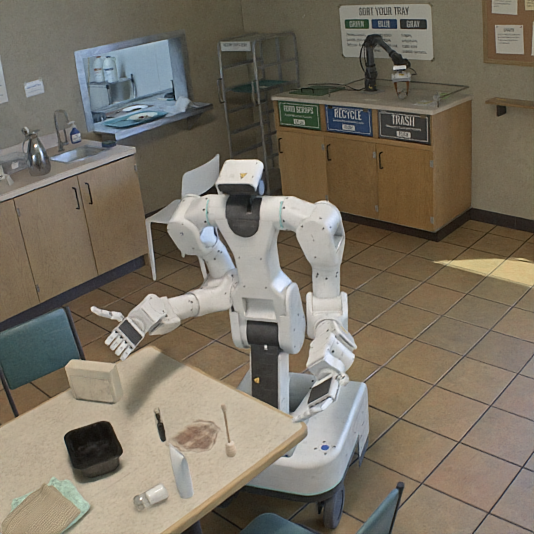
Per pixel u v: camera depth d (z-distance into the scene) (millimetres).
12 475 1754
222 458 1764
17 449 1860
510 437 2765
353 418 2466
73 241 4252
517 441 2735
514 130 4494
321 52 5401
